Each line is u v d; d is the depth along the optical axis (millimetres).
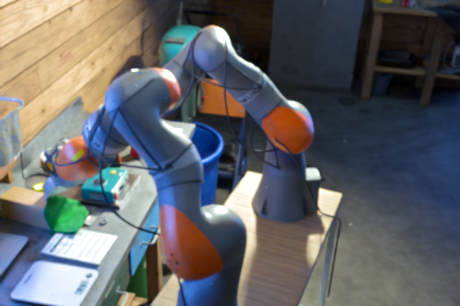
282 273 1890
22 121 2277
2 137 1750
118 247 1891
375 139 4537
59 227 1943
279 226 2119
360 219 3565
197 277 1382
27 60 2257
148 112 1382
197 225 1373
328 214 2185
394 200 3769
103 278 1757
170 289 1804
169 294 1784
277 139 1967
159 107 1423
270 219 2148
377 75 5428
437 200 3787
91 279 1726
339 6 4940
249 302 1766
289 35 5152
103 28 2979
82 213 2011
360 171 4086
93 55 2894
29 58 2271
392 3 4927
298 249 2003
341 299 2935
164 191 1408
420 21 5304
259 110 1949
